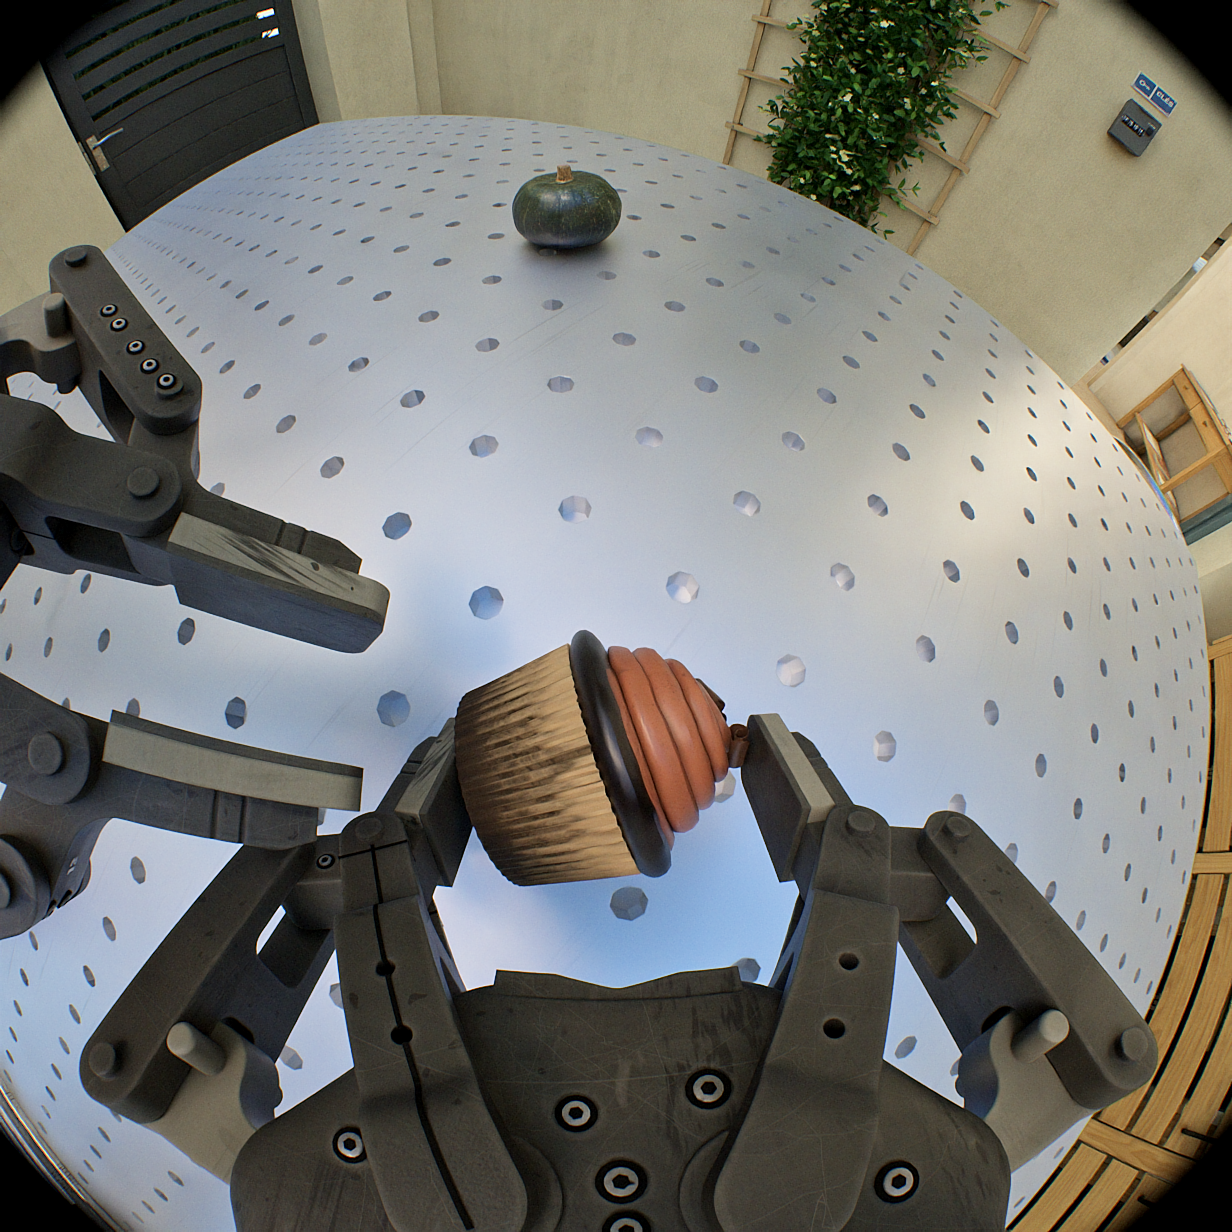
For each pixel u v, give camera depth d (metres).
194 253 0.249
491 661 0.146
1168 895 0.122
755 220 0.285
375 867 0.056
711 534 0.169
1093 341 0.651
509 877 0.087
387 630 0.146
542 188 0.189
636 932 0.122
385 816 0.067
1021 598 0.179
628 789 0.077
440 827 0.076
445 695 0.141
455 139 0.347
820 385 0.208
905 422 0.209
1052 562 0.192
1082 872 0.132
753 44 0.548
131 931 0.088
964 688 0.159
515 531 0.162
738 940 0.122
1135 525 0.231
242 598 0.054
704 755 0.091
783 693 0.152
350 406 0.177
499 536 0.161
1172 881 0.126
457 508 0.164
